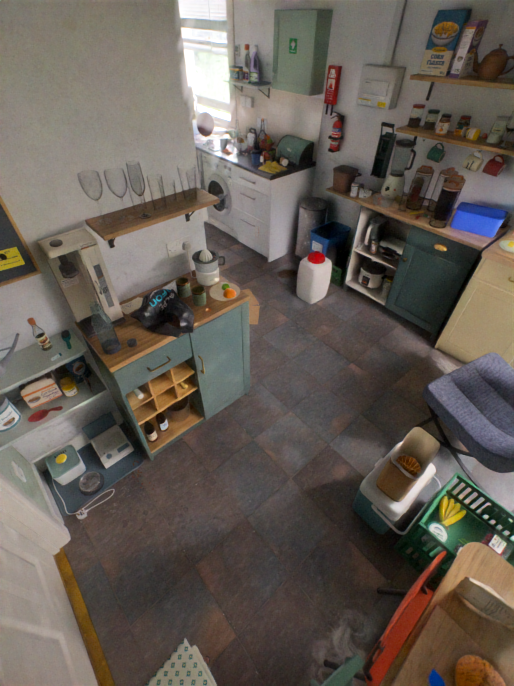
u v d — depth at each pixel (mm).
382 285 3307
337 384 2586
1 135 1184
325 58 2887
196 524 1889
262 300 3312
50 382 1663
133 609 1631
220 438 2264
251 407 2438
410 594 1003
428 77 2263
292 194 3463
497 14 2072
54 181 1348
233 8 3368
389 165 2904
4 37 1082
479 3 2107
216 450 2203
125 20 1242
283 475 2087
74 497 1990
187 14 3808
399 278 2842
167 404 1951
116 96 1335
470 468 2122
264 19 3176
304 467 2123
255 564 1756
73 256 1495
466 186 2551
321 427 2324
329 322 3087
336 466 2128
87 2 1159
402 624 1243
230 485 2043
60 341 1652
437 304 2700
